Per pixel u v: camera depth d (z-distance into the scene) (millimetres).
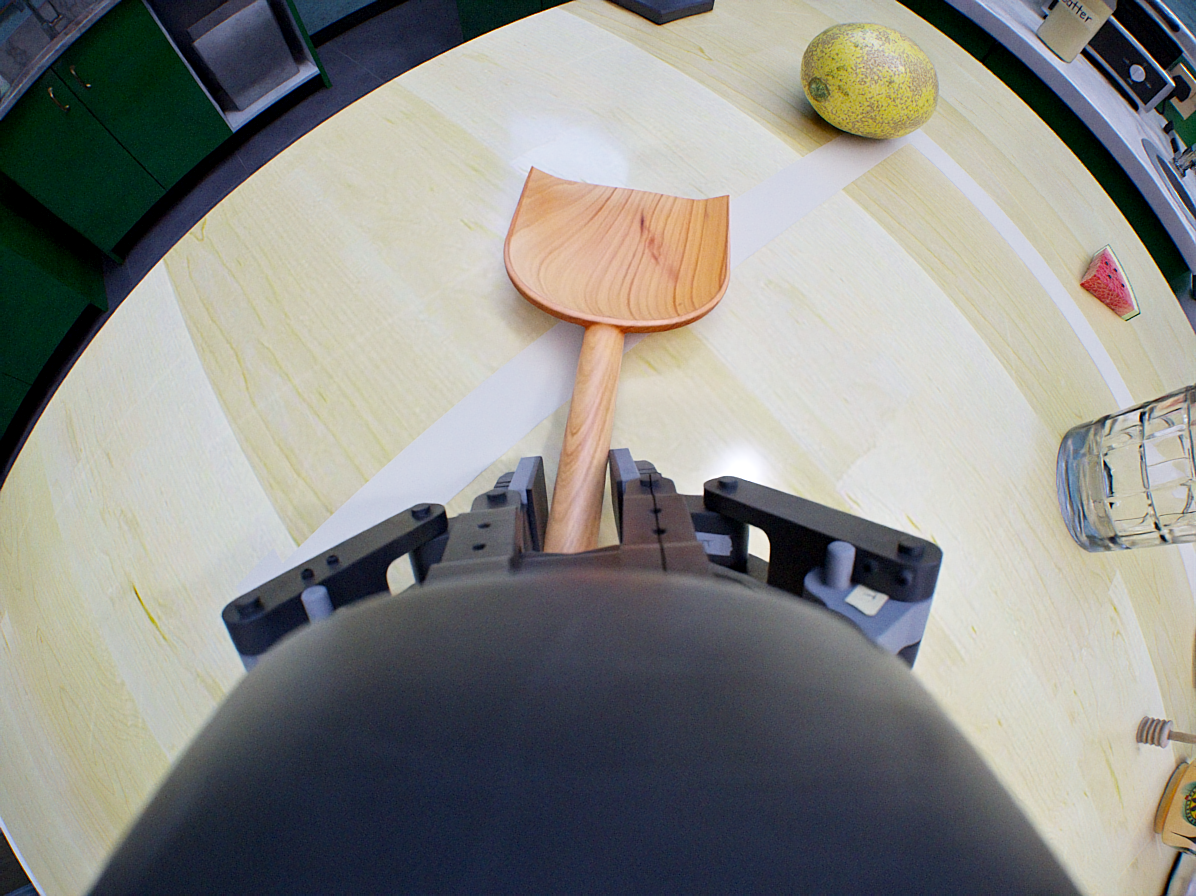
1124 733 154
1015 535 177
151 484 172
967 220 212
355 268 193
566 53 226
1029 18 275
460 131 210
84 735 143
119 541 166
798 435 183
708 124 215
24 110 413
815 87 185
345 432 179
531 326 188
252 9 820
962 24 307
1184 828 97
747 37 237
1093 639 167
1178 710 153
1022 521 179
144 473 173
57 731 140
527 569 81
